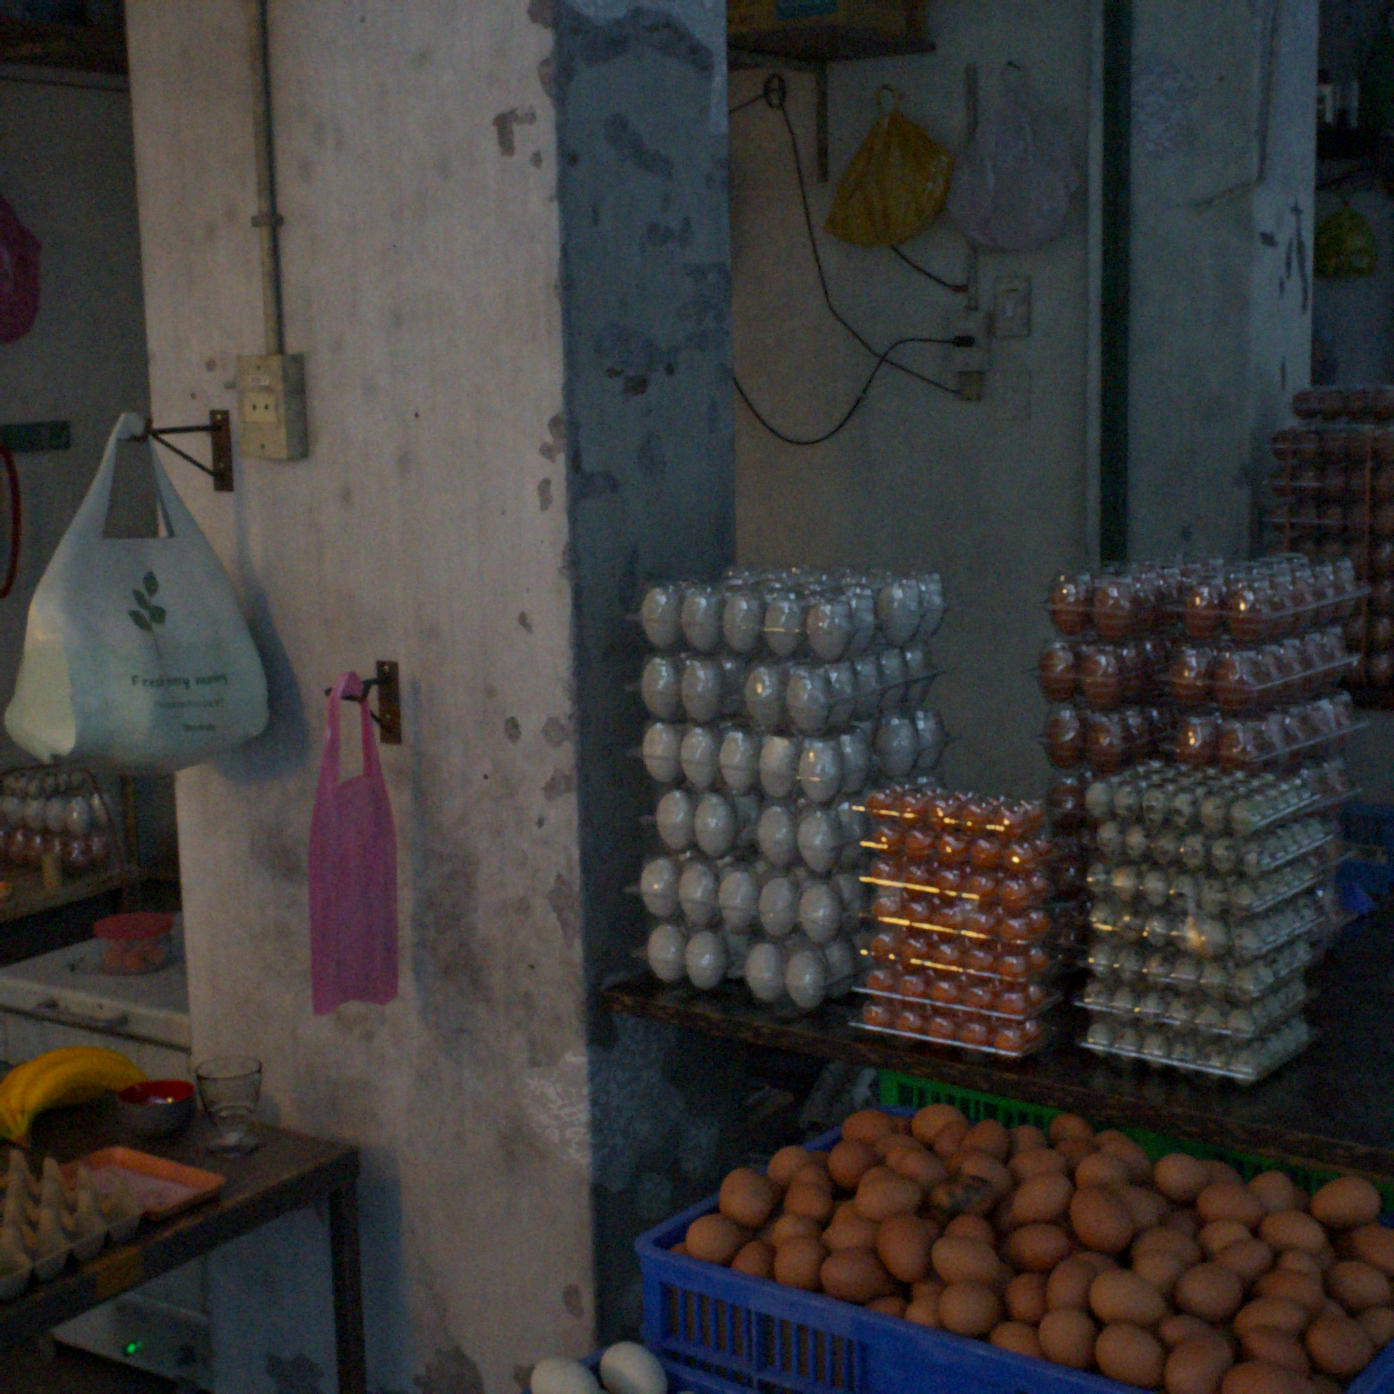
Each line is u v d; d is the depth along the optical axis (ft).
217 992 8.953
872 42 13.599
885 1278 5.842
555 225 7.476
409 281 7.852
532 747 7.866
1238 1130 6.409
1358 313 19.998
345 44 7.848
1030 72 13.860
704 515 8.340
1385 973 7.784
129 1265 7.404
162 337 8.564
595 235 7.637
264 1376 9.149
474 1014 8.209
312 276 8.097
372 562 8.148
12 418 15.239
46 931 12.048
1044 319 14.058
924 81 14.263
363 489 8.118
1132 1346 5.299
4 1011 10.793
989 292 14.237
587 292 7.622
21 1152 7.812
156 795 16.604
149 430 7.888
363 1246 8.715
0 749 15.357
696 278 8.179
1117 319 13.555
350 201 7.944
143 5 8.354
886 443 14.812
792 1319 5.838
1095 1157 6.158
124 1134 8.508
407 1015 8.397
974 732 14.778
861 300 14.752
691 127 8.081
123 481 16.113
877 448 14.855
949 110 14.198
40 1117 8.713
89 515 7.798
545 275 7.524
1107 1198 5.816
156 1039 10.182
